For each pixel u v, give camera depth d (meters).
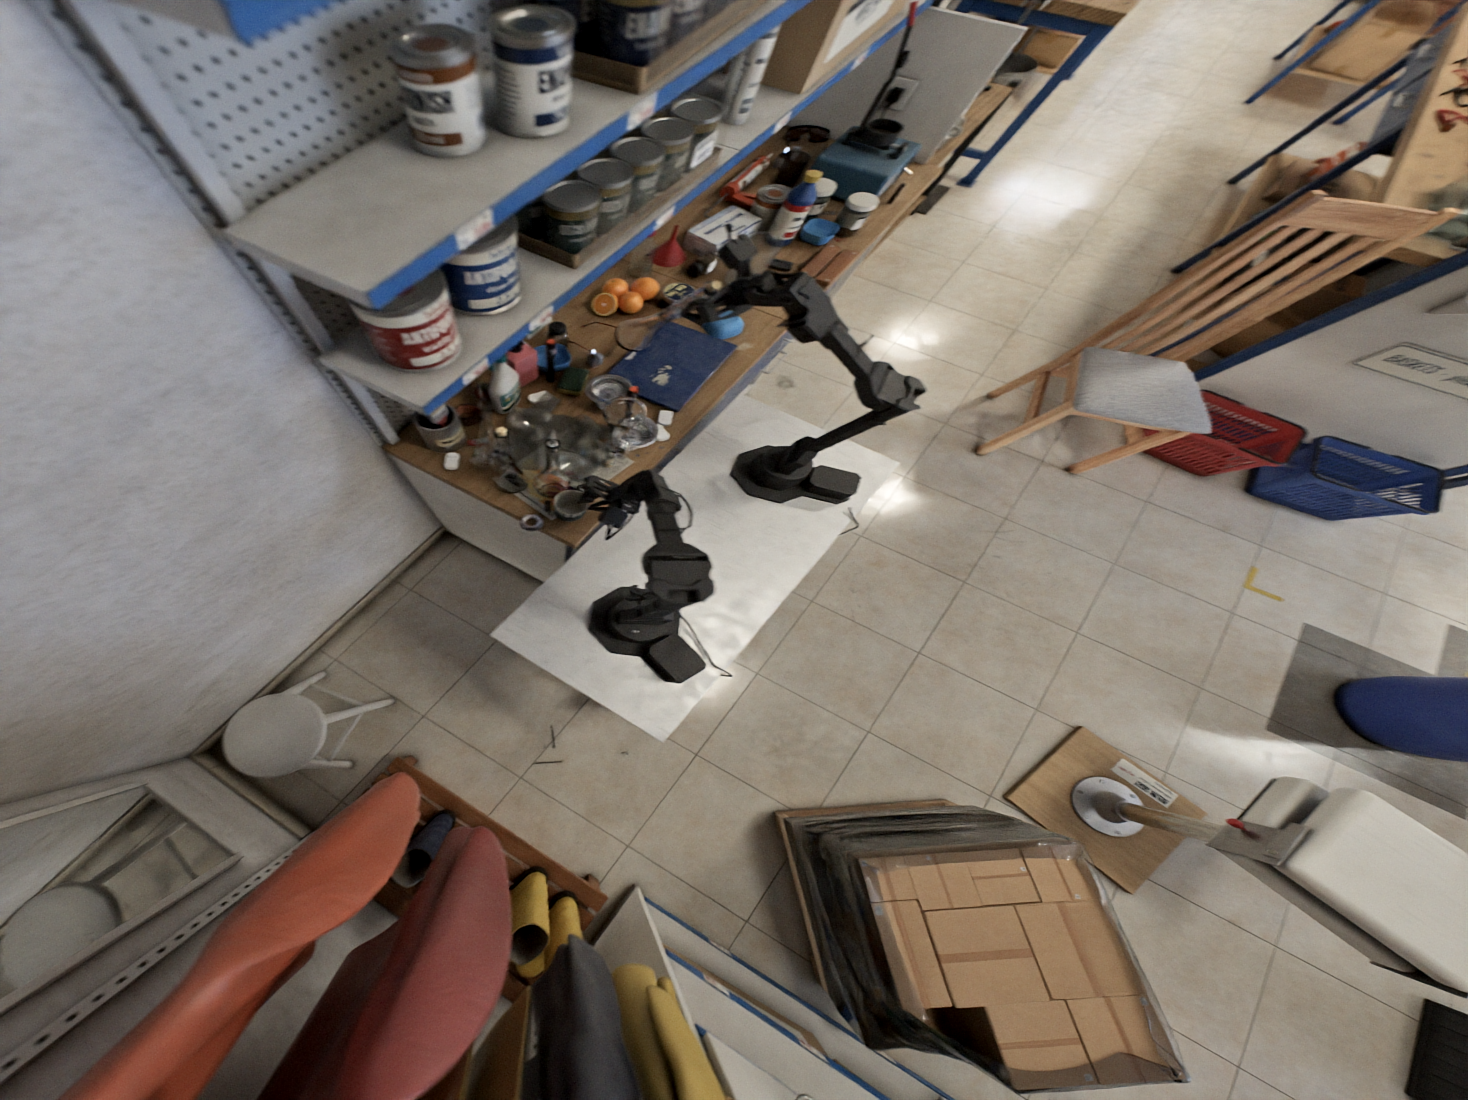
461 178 0.670
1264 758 1.766
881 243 2.816
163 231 0.620
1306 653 1.904
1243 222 2.576
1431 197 1.670
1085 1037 1.151
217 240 0.673
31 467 0.694
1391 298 1.638
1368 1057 1.456
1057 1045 1.147
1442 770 1.742
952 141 2.108
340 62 0.634
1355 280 2.081
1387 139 2.003
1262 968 1.539
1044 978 1.192
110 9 0.446
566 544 1.223
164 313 0.687
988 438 2.302
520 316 0.934
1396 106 2.043
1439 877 1.089
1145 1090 1.437
